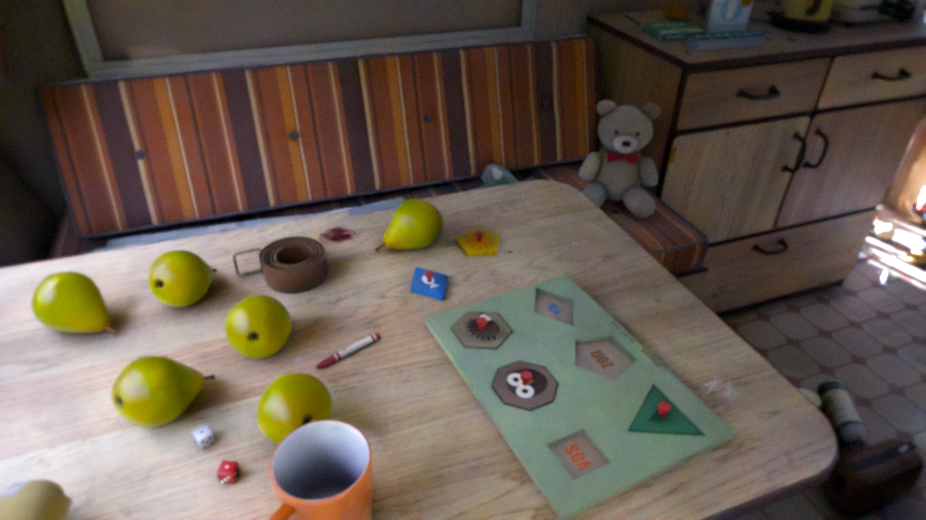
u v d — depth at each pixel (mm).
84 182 1258
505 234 952
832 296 2087
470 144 1524
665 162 1527
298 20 1406
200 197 1340
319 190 1424
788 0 1602
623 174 1443
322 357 725
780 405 680
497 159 1558
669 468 604
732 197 1670
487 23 1570
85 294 727
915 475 1405
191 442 622
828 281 2059
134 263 869
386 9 1463
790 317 1992
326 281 845
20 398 664
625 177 1447
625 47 1586
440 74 1457
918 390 1741
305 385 596
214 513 559
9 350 723
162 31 1321
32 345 731
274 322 690
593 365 718
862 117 1688
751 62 1438
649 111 1385
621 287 849
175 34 1332
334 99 1384
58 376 691
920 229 2455
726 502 580
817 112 1625
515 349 729
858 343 1897
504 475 599
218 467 599
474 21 1555
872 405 1692
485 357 717
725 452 627
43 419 642
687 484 595
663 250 1354
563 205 1030
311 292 825
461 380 700
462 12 1532
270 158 1370
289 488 536
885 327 1961
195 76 1285
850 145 1732
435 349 740
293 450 530
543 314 792
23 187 1404
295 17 1400
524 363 708
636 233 1400
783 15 1622
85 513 556
